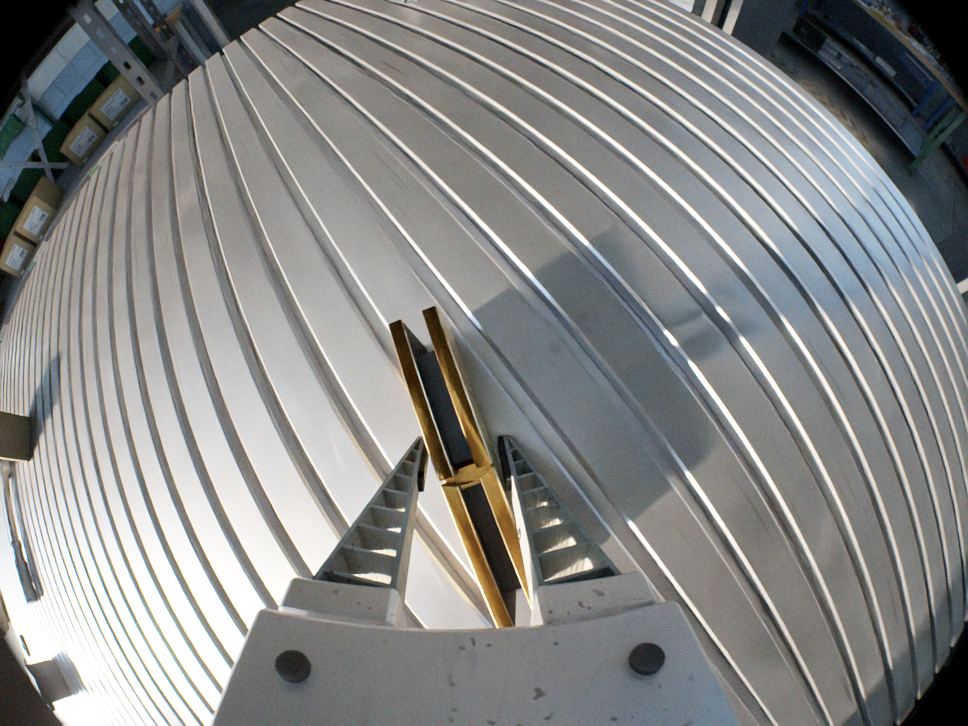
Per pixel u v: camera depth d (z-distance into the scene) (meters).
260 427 0.175
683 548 0.144
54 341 0.227
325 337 0.183
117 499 0.174
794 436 0.157
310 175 0.214
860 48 1.410
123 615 0.150
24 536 0.174
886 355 0.149
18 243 0.296
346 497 0.163
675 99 0.207
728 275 0.172
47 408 0.207
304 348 0.185
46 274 0.272
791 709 0.101
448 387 0.130
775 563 0.134
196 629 0.148
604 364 0.169
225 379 0.184
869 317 0.156
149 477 0.175
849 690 0.091
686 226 0.181
